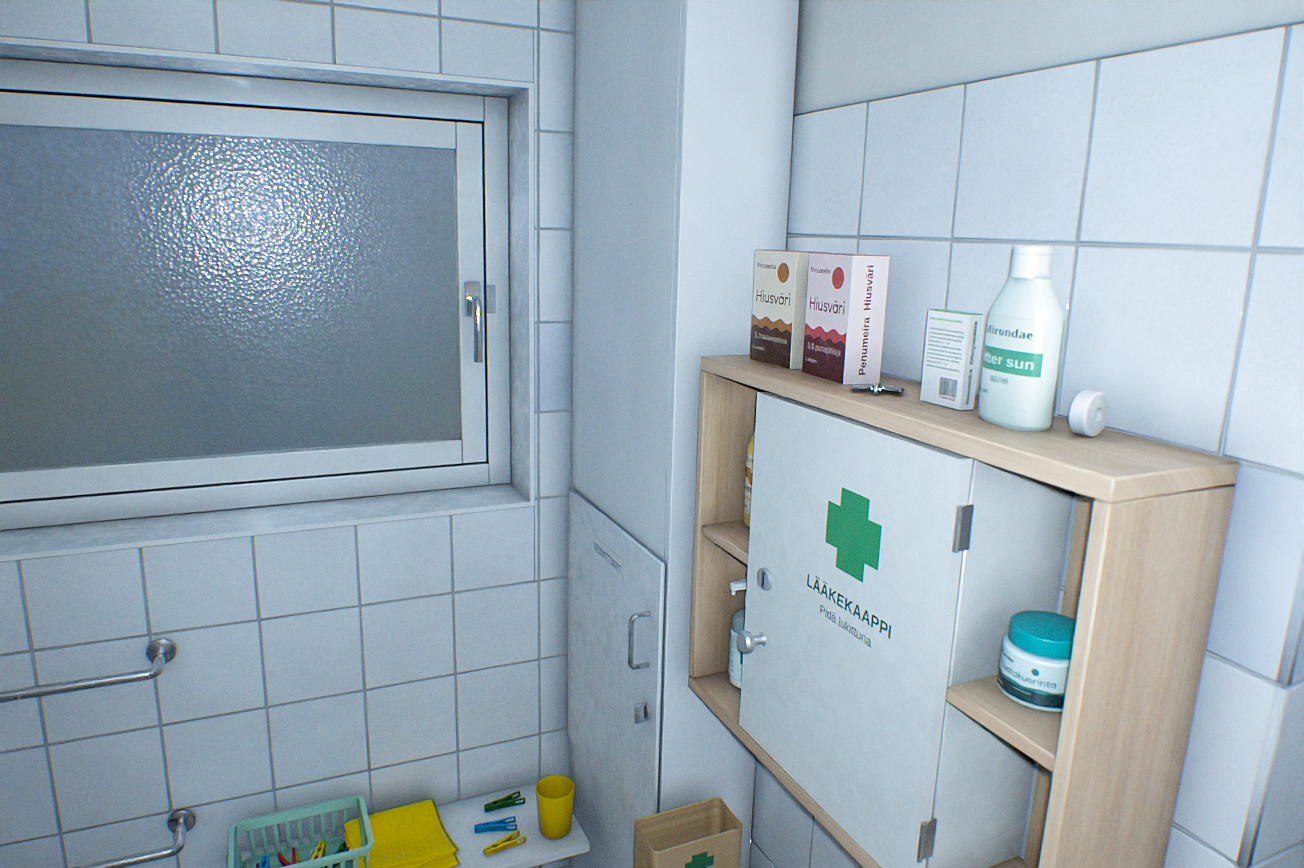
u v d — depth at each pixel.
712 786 1.306
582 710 1.547
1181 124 0.661
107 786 1.330
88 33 1.127
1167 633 0.643
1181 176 0.664
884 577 0.806
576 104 1.396
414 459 1.550
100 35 1.131
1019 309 0.710
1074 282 0.760
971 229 0.865
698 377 1.149
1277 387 0.611
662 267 1.146
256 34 1.206
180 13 1.164
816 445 0.891
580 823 1.633
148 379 1.364
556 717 1.642
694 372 1.145
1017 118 0.803
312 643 1.419
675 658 1.228
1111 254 0.725
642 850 1.195
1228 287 0.637
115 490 1.359
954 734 0.776
